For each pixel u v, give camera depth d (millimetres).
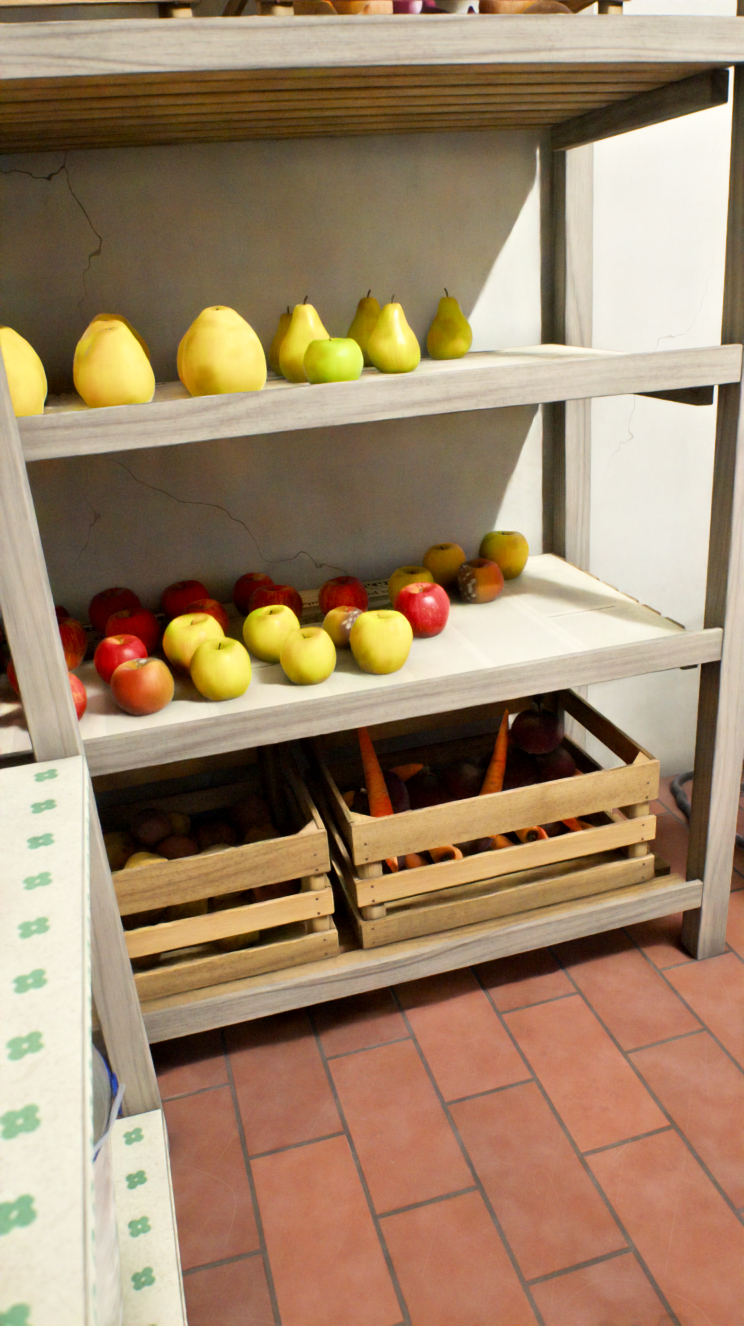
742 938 1429
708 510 1697
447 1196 1063
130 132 1127
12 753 1003
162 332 1350
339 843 1331
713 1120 1130
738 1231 995
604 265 1486
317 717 1077
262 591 1317
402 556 1571
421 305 1434
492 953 1274
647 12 1366
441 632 1300
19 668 881
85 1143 499
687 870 1373
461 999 1356
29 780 883
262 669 1228
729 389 1093
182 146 1271
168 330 1351
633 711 1811
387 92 1008
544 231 1442
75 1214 457
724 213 1508
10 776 893
